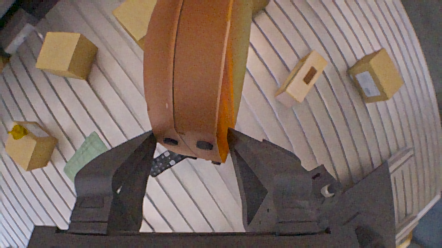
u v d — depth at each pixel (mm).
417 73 272
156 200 486
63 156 464
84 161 455
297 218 70
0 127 427
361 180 384
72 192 499
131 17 262
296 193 74
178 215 497
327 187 156
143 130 427
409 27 218
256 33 325
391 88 257
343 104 362
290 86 306
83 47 306
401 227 440
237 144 113
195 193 474
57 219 528
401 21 218
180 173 459
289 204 73
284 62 347
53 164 474
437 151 347
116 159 85
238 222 495
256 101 387
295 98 316
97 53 358
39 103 403
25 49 338
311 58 278
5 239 586
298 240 66
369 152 399
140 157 105
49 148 427
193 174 458
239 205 491
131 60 366
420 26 597
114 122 422
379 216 413
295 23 300
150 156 124
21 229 557
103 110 411
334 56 318
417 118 328
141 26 270
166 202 487
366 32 268
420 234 1099
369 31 264
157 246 67
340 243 64
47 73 372
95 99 402
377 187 384
